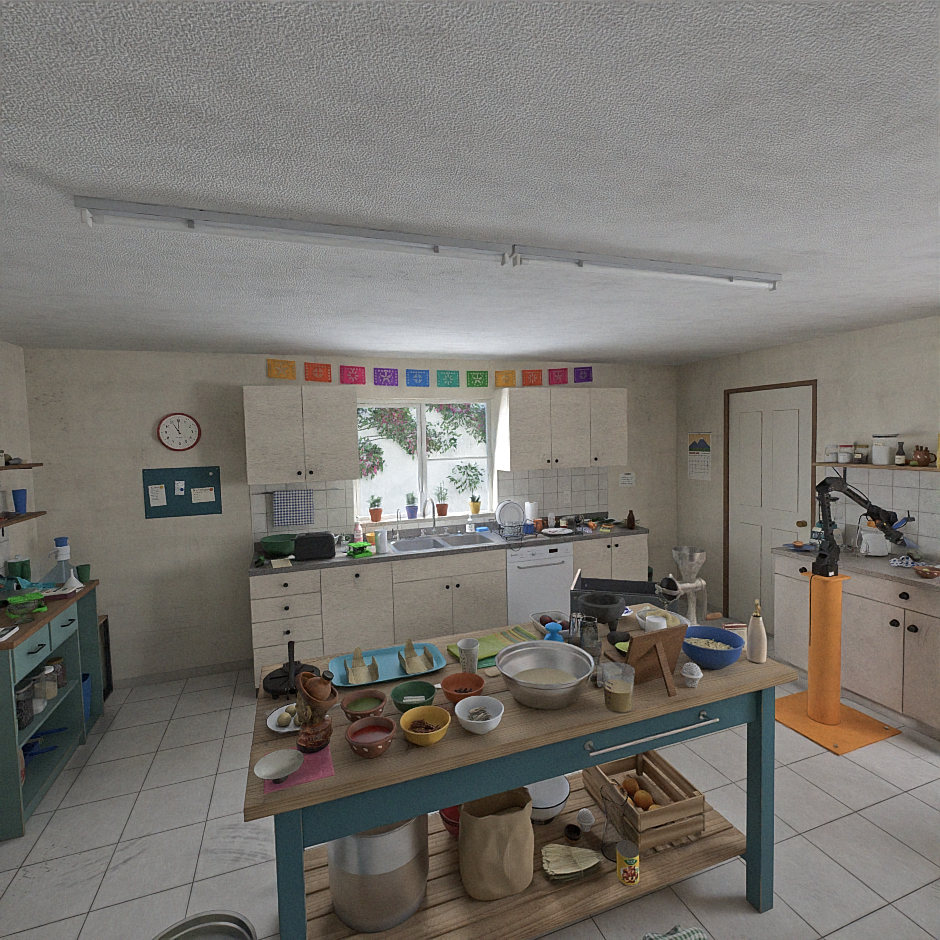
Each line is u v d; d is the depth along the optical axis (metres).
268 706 1.647
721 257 1.952
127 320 2.703
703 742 2.857
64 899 1.973
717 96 1.005
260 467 3.596
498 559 3.958
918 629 2.818
